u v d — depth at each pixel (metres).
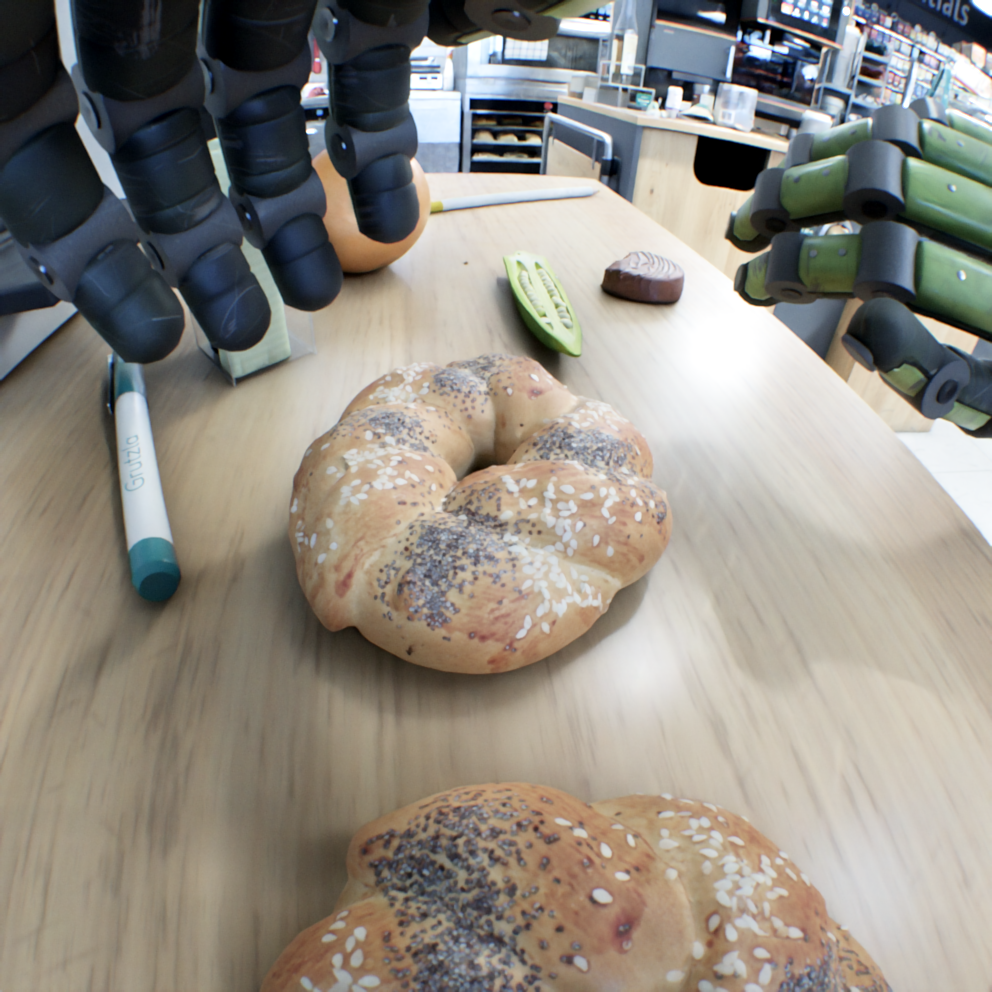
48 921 0.062
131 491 0.124
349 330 0.215
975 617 0.123
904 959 0.065
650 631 0.119
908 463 0.175
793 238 0.119
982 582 0.133
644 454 0.127
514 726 0.101
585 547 0.106
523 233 0.328
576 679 0.110
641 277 0.245
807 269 0.115
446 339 0.212
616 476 0.115
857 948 0.056
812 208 0.115
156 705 0.097
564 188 0.412
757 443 0.174
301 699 0.102
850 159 0.104
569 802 0.071
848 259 0.106
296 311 0.229
